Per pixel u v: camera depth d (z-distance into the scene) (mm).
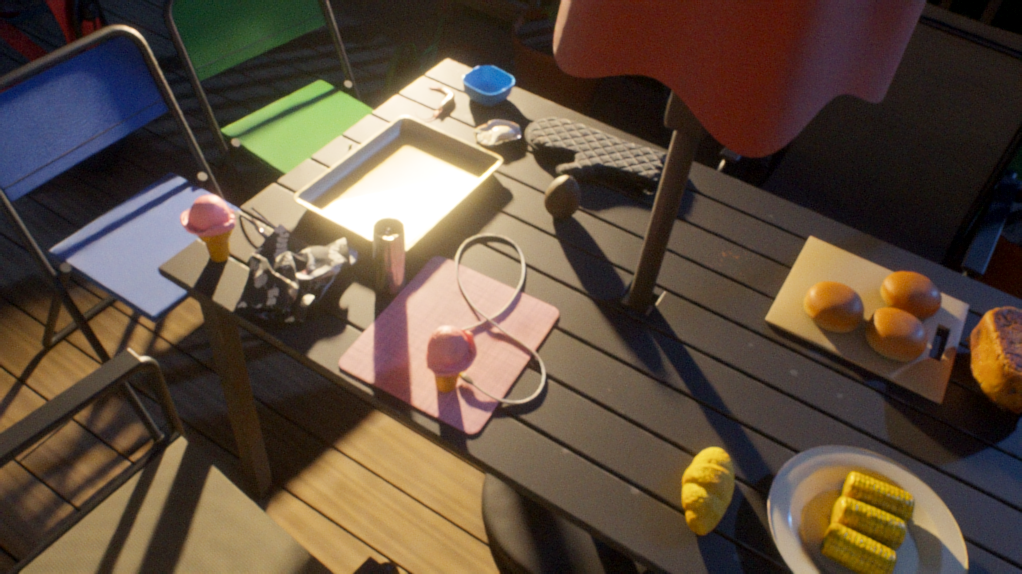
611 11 901
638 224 1561
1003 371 1260
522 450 1191
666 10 869
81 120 1713
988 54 1913
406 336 1319
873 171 2156
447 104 1775
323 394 2098
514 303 1389
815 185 2217
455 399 1241
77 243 1774
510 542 1799
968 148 2009
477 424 1213
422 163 1635
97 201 2528
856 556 1068
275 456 1961
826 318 1377
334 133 2122
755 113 855
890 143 2107
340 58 2245
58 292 1709
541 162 1670
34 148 1643
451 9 3419
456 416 1220
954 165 2041
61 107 1676
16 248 2362
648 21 885
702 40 854
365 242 1465
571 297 1413
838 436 1254
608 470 1184
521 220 1545
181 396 2057
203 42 1951
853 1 830
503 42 3395
